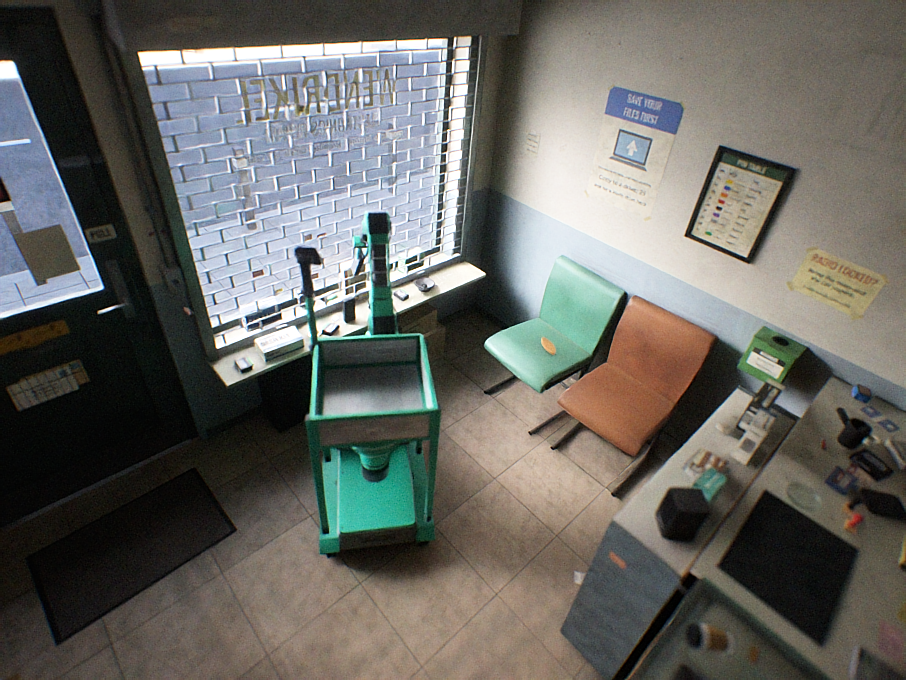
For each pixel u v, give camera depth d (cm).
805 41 199.8
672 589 164.1
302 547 247.2
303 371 288.1
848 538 167.9
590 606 201.9
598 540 263.7
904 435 208.8
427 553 250.2
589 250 312.2
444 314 393.8
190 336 254.5
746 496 177.8
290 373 283.2
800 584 153.4
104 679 198.4
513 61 303.0
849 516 174.9
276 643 213.5
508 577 244.2
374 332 228.4
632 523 176.7
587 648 214.9
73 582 225.0
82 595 221.1
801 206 221.1
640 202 275.6
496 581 242.2
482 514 269.9
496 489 283.0
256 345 268.8
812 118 207.0
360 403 211.0
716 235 251.6
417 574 241.6
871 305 215.4
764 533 166.2
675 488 169.2
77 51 173.0
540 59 289.1
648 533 174.2
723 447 208.4
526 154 321.0
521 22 289.5
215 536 247.2
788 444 199.2
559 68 282.4
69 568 229.6
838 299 223.3
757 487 181.3
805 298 233.1
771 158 222.8
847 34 190.0
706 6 220.1
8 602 217.0
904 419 216.6
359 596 231.3
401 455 268.4
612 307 292.8
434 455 209.5
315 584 233.9
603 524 271.4
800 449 197.5
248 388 296.4
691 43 229.5
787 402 256.5
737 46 217.0
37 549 235.5
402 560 246.3
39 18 166.1
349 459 263.6
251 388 298.0
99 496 259.1
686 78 236.4
